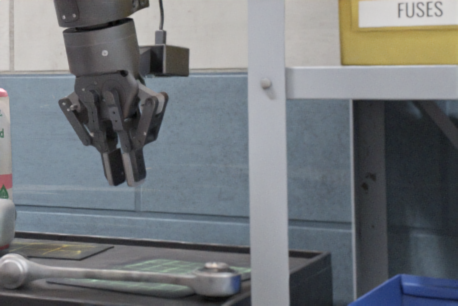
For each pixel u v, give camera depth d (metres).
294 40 1.546
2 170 1.539
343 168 1.515
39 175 1.718
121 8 1.172
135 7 1.191
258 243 1.096
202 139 1.602
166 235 1.625
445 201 1.459
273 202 1.090
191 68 1.611
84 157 1.684
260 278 1.095
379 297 1.213
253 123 1.099
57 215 1.703
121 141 1.208
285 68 1.090
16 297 1.191
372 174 1.486
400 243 1.482
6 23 1.747
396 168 1.485
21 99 1.734
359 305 1.145
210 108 1.597
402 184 1.481
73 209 1.692
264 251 1.093
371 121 1.488
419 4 1.064
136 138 1.193
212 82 1.597
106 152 1.231
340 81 1.067
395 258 1.484
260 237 1.095
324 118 1.526
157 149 1.632
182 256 1.519
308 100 1.536
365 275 1.489
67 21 1.179
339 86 1.067
